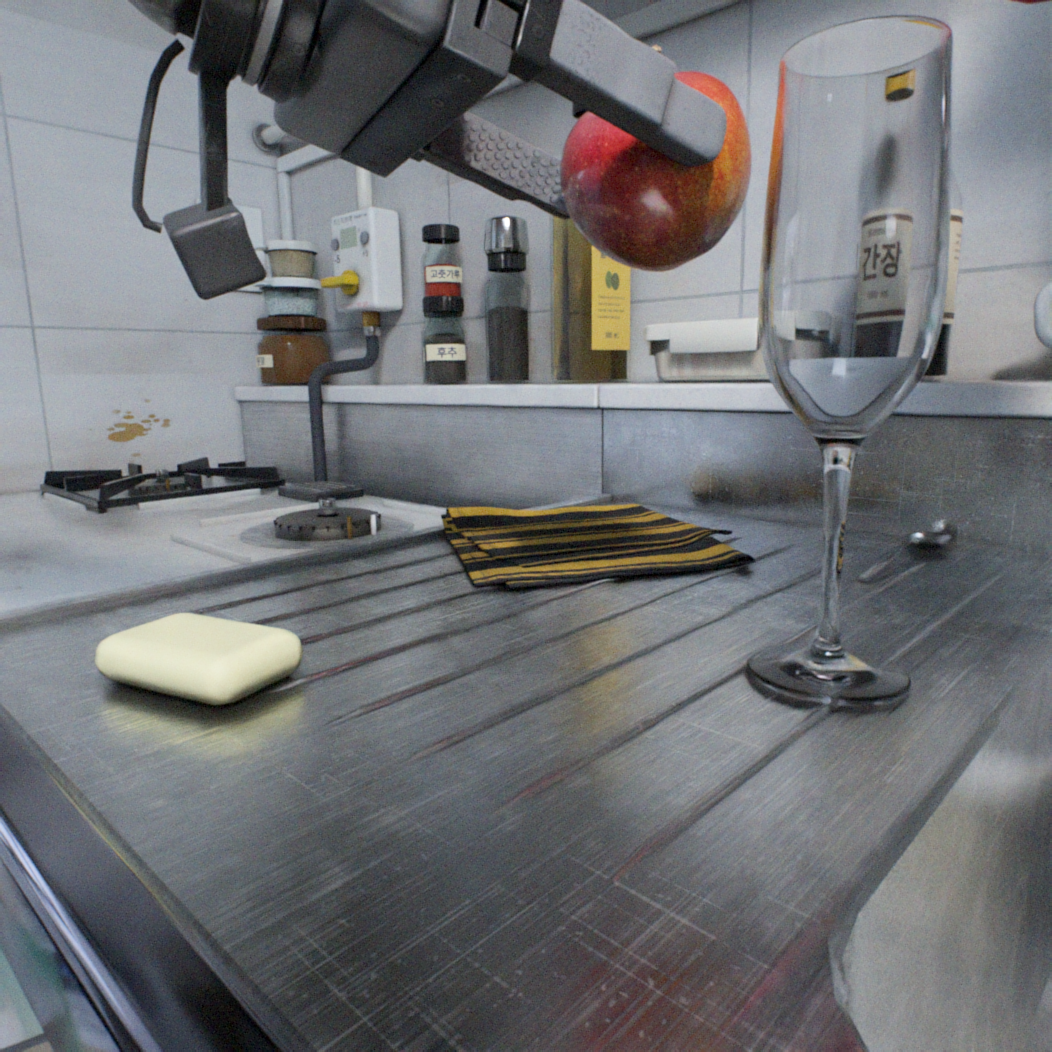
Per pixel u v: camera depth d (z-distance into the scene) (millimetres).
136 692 286
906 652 314
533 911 165
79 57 974
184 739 248
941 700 268
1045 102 522
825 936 157
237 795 214
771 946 154
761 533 550
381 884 175
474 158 312
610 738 240
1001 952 301
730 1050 131
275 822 200
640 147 273
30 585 522
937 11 558
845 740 240
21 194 946
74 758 236
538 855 185
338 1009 141
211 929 162
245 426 1178
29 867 175
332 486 893
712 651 318
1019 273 547
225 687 265
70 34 964
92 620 374
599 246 310
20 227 950
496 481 808
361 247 988
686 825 195
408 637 342
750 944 155
